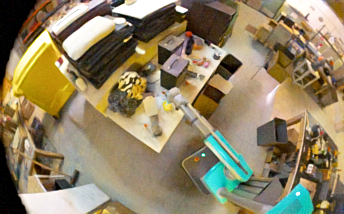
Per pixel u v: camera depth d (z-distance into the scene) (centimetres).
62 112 148.8
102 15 77.1
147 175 161.5
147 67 121.2
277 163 204.0
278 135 195.4
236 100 234.8
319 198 113.4
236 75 255.8
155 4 92.1
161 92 120.6
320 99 310.2
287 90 286.3
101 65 80.1
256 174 196.7
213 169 93.2
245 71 266.7
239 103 234.2
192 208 158.2
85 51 58.0
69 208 50.9
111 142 163.0
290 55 210.5
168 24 127.0
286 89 286.3
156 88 120.8
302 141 138.2
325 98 290.0
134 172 158.2
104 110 101.3
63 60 84.8
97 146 154.5
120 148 164.0
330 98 269.1
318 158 134.5
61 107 143.0
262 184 73.0
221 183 88.9
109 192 136.8
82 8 53.2
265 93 260.0
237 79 252.7
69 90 142.2
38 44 48.8
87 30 57.1
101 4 66.1
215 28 140.3
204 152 164.0
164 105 110.3
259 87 261.1
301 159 127.9
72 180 114.7
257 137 217.1
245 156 203.3
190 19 142.5
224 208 166.8
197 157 159.8
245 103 237.5
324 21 282.5
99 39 62.3
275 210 29.6
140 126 106.0
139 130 104.7
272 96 262.9
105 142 160.2
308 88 326.6
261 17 428.3
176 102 88.4
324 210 109.8
